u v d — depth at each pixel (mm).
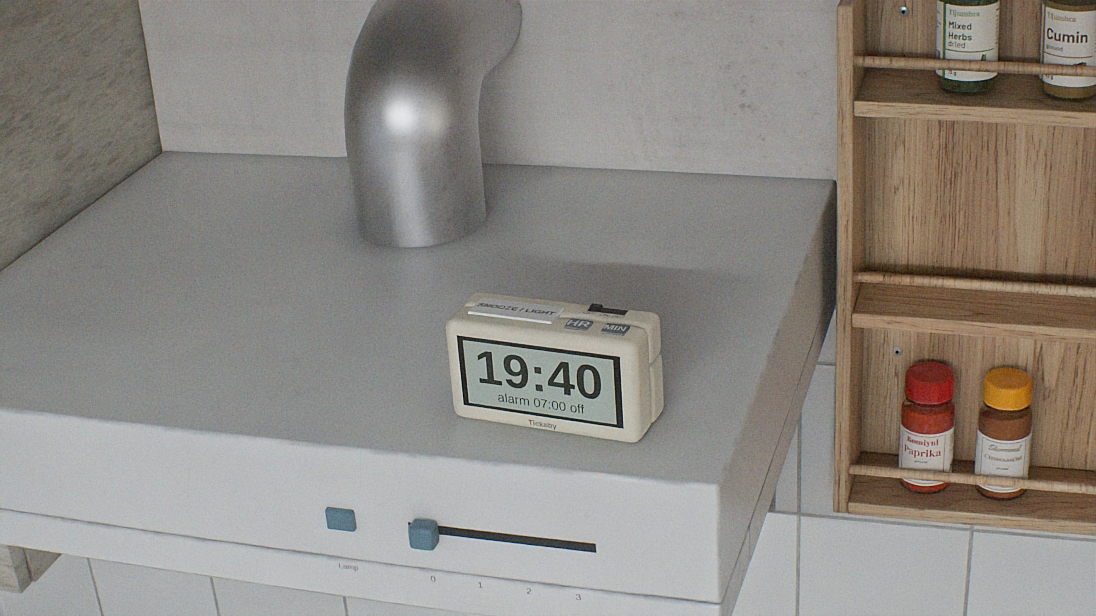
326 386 1018
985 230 1247
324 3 1342
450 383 1010
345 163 1383
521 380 936
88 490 1027
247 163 1402
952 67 1121
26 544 1068
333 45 1357
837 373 1250
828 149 1264
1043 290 1171
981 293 1239
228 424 982
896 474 1275
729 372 997
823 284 1232
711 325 1056
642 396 918
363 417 979
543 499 919
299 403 1000
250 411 995
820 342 1239
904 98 1150
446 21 1187
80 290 1182
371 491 955
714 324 1057
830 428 1362
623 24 1271
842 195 1186
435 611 1582
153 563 1037
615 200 1262
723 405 960
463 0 1207
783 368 1068
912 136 1233
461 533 947
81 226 1299
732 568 939
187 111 1429
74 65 1307
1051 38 1109
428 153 1178
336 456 951
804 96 1252
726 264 1140
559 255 1175
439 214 1200
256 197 1326
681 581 915
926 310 1220
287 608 1642
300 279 1170
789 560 1431
